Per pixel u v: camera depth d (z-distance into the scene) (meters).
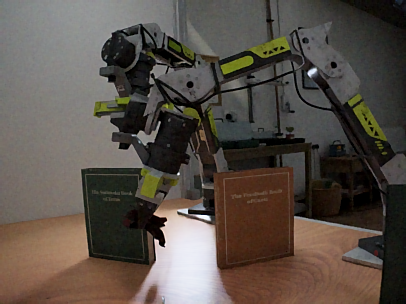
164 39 0.817
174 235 0.921
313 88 4.079
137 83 0.737
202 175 1.114
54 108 1.147
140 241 0.716
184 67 1.013
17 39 1.065
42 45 1.115
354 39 4.712
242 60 0.594
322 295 0.532
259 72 3.581
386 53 5.335
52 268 0.691
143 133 1.342
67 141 1.176
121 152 1.292
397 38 5.644
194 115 0.610
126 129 0.622
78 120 1.197
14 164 1.073
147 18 1.340
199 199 1.389
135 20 1.311
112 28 1.259
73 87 1.184
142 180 0.567
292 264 0.677
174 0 1.391
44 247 0.828
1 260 0.724
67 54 1.167
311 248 0.759
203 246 0.823
